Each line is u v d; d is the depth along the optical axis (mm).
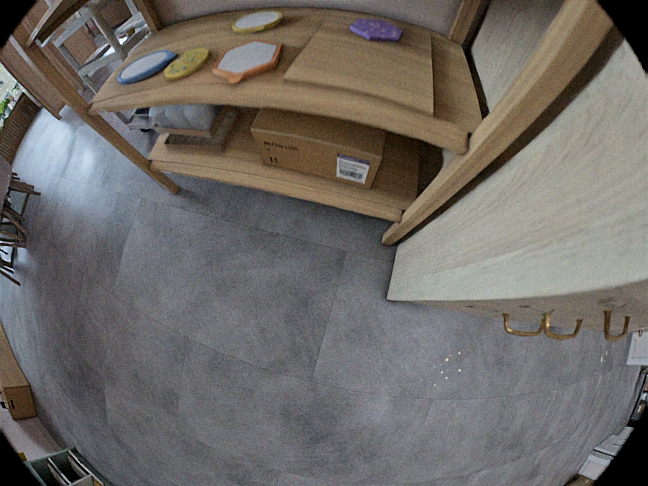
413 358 713
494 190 278
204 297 777
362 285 778
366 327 746
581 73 72
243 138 670
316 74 289
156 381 694
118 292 781
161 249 822
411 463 595
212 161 654
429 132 272
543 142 166
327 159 535
